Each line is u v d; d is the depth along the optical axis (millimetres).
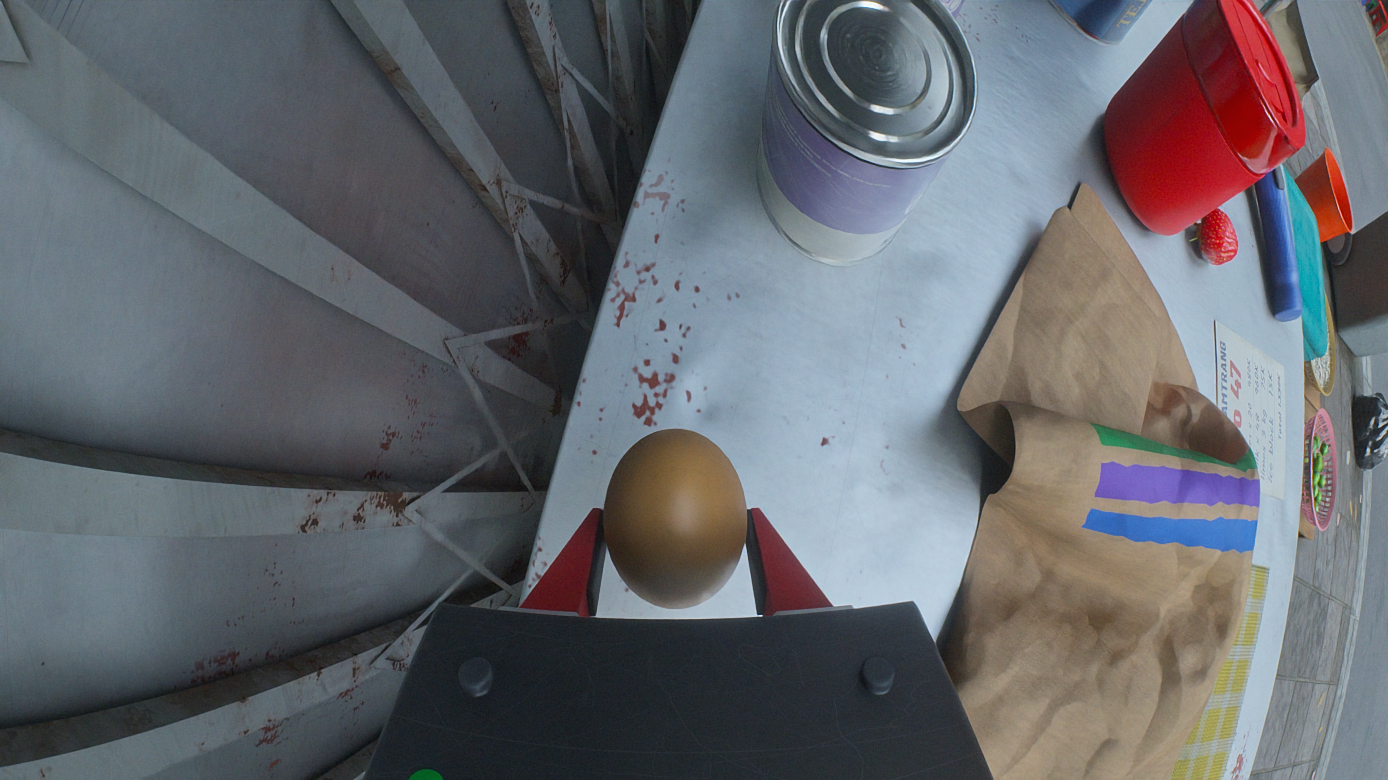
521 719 69
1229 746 154
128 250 107
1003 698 158
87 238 85
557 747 66
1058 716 149
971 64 146
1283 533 173
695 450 127
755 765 64
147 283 119
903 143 146
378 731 357
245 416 189
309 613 257
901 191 159
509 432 544
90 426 97
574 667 79
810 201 183
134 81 90
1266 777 640
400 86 234
